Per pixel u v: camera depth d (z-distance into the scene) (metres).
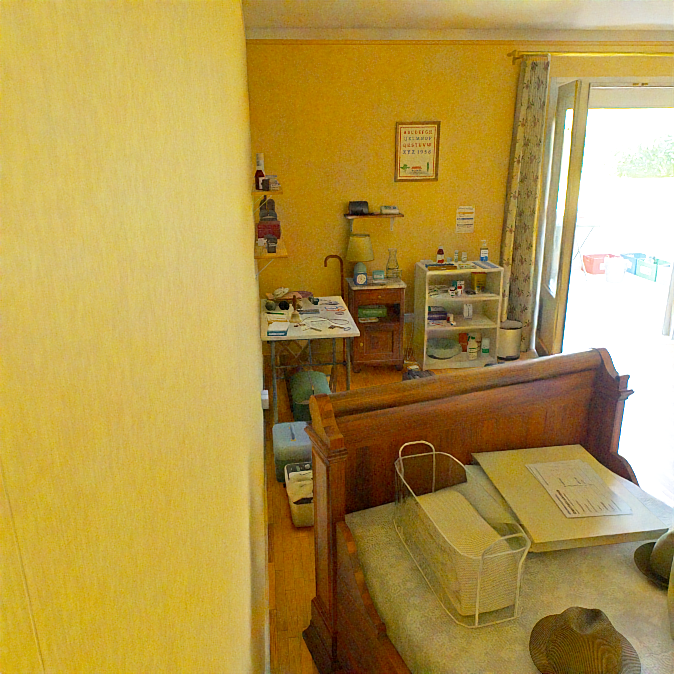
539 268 5.110
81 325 0.223
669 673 1.412
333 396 1.930
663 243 7.985
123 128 0.308
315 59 4.416
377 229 4.849
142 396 0.321
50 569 0.182
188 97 0.601
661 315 6.287
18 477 0.162
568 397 2.303
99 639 0.226
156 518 0.343
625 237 8.406
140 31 0.366
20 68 0.177
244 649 1.029
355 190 4.736
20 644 0.158
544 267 5.005
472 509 1.807
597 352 2.305
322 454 1.891
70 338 0.210
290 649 2.223
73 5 0.233
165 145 0.441
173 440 0.413
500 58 4.562
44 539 0.178
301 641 2.258
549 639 1.462
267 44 4.349
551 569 1.757
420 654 1.523
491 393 2.151
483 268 4.684
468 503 1.836
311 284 4.924
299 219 4.754
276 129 4.532
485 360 4.908
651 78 4.728
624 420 3.978
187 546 0.452
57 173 0.205
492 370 2.137
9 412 0.159
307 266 4.875
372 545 1.868
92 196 0.246
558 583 1.701
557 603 1.628
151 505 0.331
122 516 0.268
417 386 2.024
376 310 4.863
